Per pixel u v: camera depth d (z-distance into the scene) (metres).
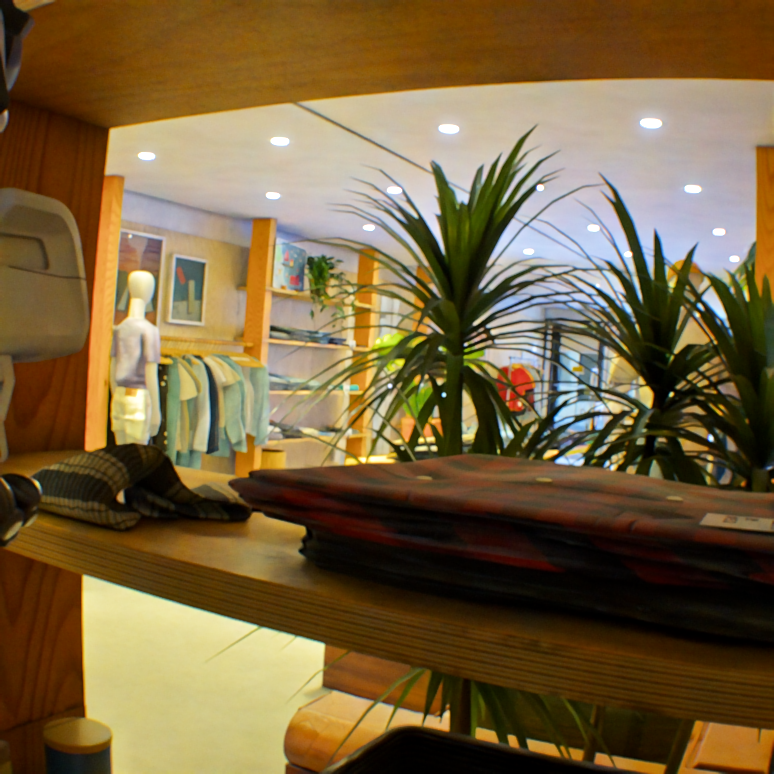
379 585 0.480
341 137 4.320
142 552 0.516
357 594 0.458
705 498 0.564
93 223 0.959
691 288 0.957
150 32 0.639
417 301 9.912
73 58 0.700
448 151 4.452
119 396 5.298
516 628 0.411
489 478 0.611
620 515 0.444
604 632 0.408
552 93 3.308
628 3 0.519
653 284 1.132
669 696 0.364
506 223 1.072
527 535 0.433
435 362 1.115
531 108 3.546
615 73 0.662
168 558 0.506
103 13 0.594
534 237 7.129
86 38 0.649
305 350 8.365
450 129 4.018
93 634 3.769
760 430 0.901
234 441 6.662
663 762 1.465
